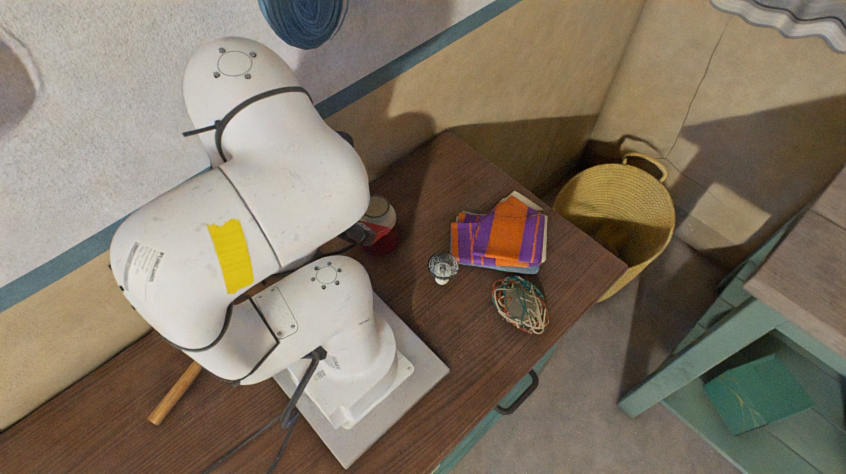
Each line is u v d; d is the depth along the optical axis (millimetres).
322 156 322
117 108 531
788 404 1123
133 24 490
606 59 1420
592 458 1373
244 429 704
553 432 1408
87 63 483
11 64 442
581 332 1568
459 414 718
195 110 342
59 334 670
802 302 763
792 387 1144
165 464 680
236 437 699
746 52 1249
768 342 1345
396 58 790
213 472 675
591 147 1814
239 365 421
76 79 486
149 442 695
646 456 1378
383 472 677
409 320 795
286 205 311
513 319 798
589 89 1477
